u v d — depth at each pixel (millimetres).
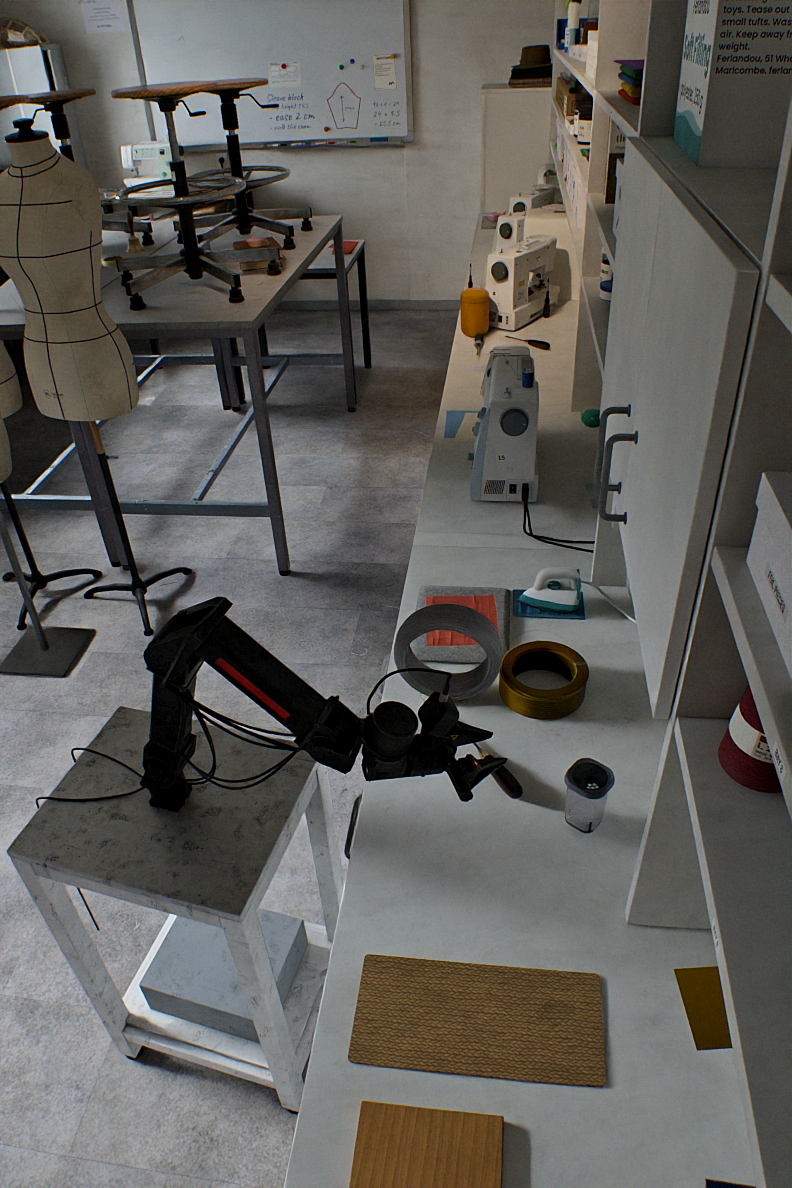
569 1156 900
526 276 3093
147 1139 1582
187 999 1567
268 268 3005
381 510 3549
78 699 2655
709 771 823
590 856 1228
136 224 3503
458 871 1219
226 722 1118
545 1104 947
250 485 3790
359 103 5065
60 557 3363
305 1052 1587
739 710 783
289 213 3530
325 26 4831
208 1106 1631
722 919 689
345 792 2295
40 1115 1622
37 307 2346
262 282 2945
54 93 3245
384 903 1180
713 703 872
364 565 3211
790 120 559
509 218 3531
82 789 1382
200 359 4363
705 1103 936
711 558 767
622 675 1550
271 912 1718
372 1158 898
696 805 789
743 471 710
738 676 846
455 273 5645
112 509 3091
